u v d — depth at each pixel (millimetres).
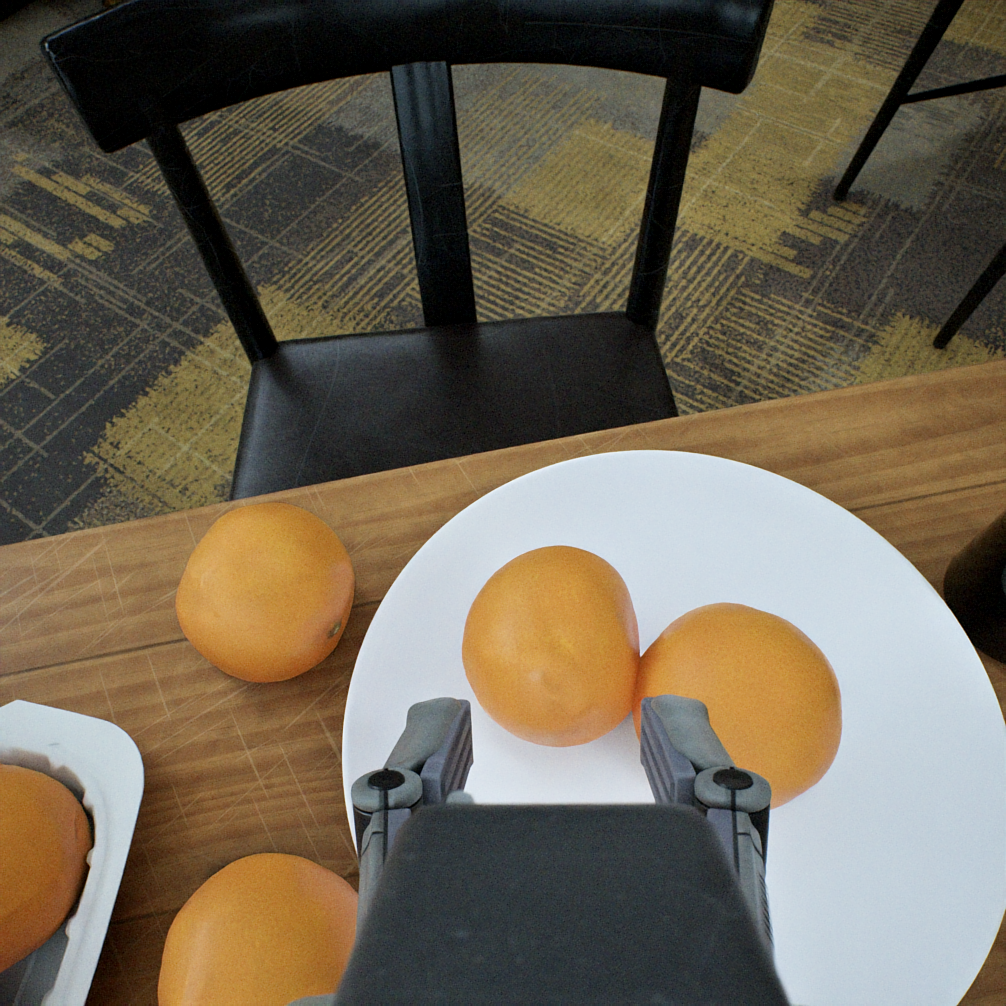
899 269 1334
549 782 224
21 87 1749
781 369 1243
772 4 446
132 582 271
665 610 247
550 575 190
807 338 1271
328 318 1349
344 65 521
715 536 258
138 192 1545
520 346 678
